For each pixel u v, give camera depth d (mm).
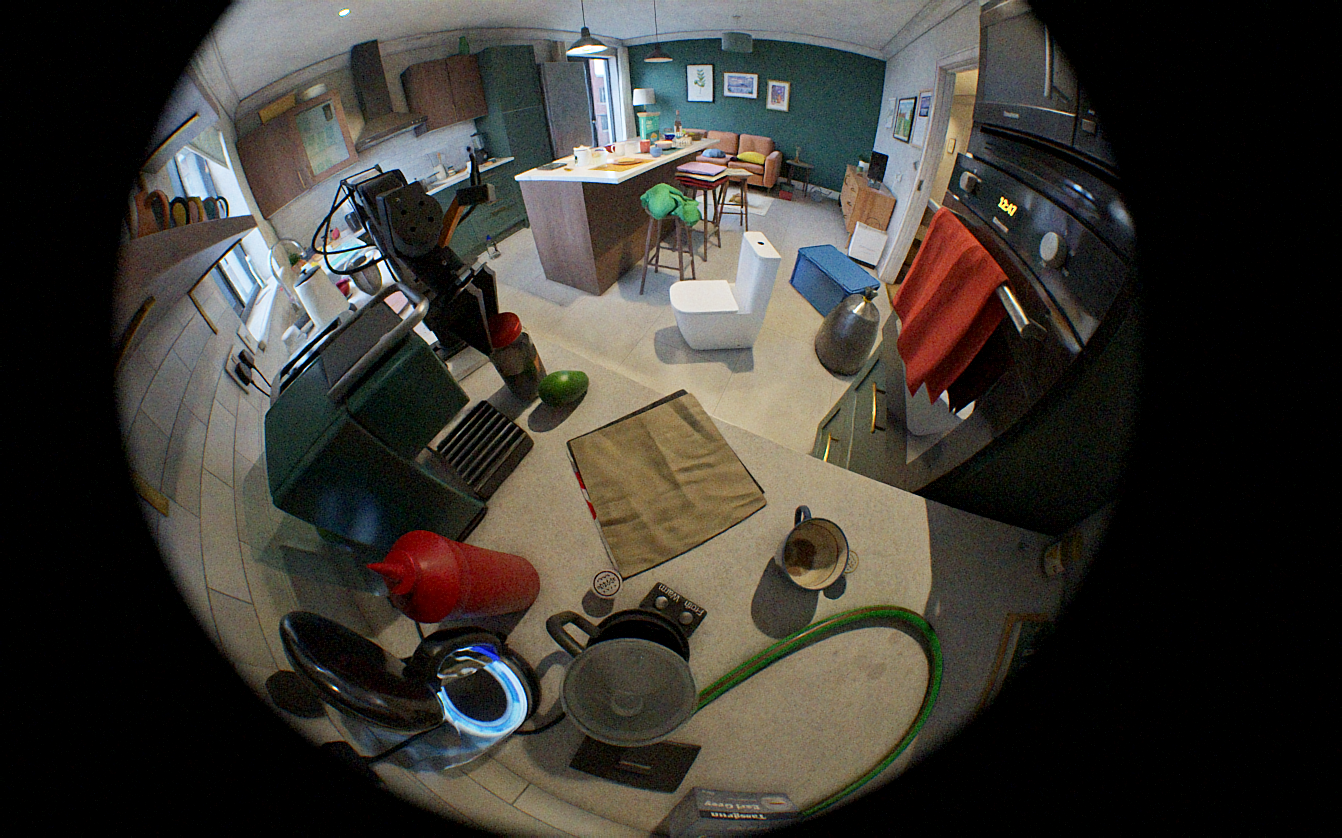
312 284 565
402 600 114
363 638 73
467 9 1297
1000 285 177
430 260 315
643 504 342
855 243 2249
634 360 1710
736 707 136
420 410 215
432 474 245
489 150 2772
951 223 307
